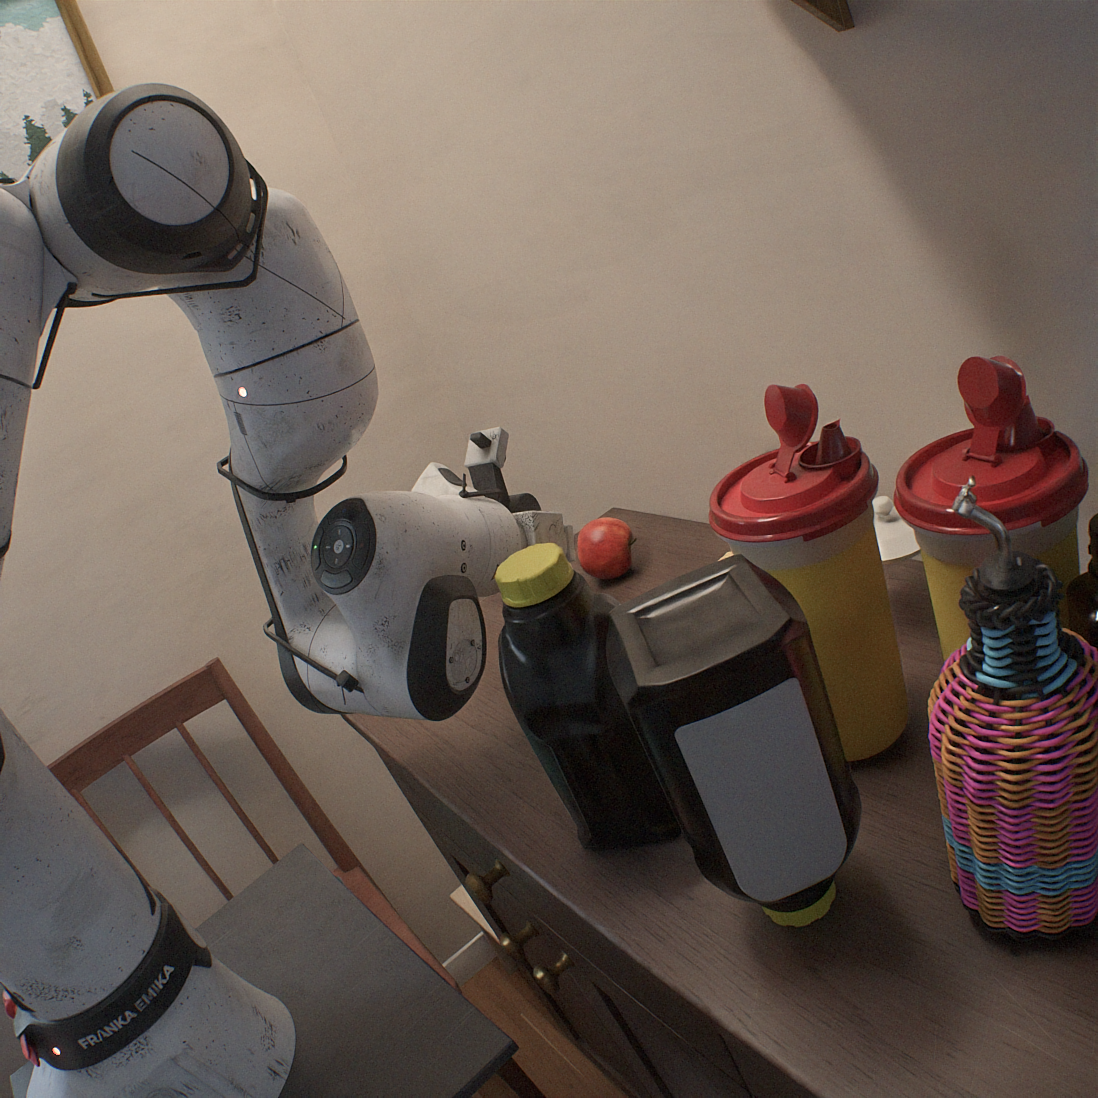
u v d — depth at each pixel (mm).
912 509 437
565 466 1215
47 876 404
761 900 433
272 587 658
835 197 635
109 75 1021
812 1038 406
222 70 1109
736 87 646
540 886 597
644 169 780
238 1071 472
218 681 1181
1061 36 432
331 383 536
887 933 444
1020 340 575
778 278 729
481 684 867
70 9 945
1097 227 483
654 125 738
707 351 855
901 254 617
